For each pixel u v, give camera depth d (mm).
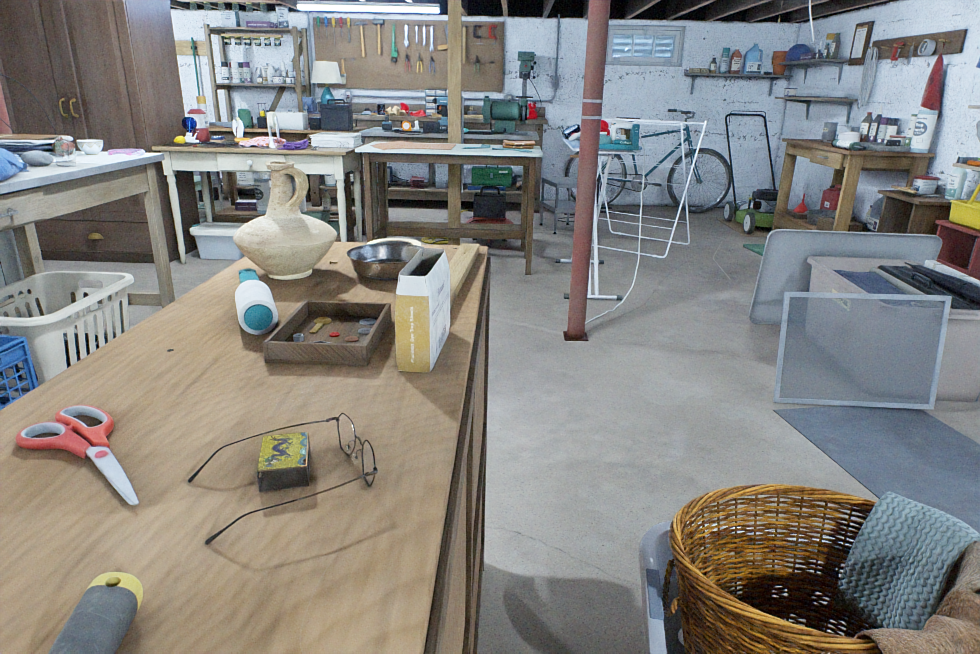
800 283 3393
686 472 2127
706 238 5544
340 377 772
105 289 2756
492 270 4418
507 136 4616
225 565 468
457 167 4661
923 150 4239
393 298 1063
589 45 2770
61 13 3835
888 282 2949
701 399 2635
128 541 490
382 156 4092
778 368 2589
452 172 4675
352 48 6550
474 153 4019
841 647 891
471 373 837
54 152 2686
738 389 2732
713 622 1024
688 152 6454
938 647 865
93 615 383
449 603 634
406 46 6481
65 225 4289
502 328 3359
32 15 3845
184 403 701
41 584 447
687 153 6456
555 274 4359
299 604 435
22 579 451
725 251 5105
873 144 4486
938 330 2490
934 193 4172
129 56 3907
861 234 3231
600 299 3862
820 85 5891
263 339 881
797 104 6367
